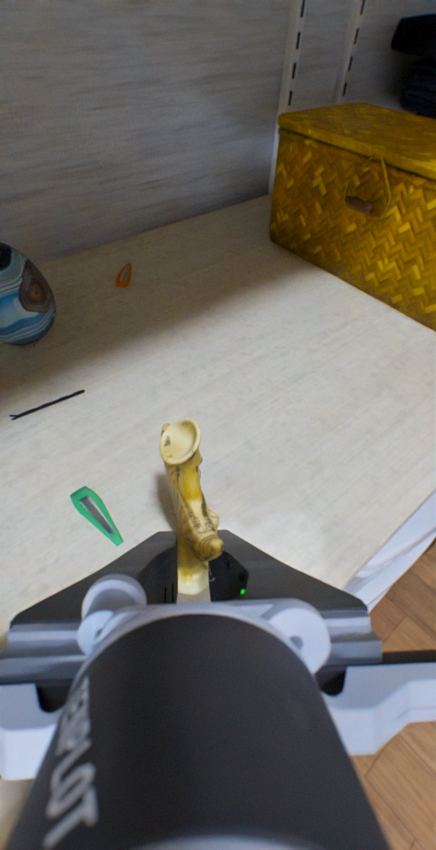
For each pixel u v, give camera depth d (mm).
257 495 257
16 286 291
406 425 301
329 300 409
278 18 463
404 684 97
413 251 359
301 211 432
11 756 85
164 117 443
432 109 574
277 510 250
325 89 564
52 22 340
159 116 439
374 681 98
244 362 340
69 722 67
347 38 535
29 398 303
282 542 236
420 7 592
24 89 352
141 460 270
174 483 165
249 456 276
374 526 246
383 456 281
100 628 97
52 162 397
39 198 408
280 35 476
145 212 493
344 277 431
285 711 62
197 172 508
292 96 521
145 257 451
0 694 95
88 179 428
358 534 242
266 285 423
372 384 329
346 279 430
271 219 470
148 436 284
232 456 276
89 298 393
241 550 165
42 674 101
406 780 779
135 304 390
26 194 399
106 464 267
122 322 370
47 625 111
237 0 424
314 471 270
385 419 304
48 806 52
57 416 293
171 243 476
